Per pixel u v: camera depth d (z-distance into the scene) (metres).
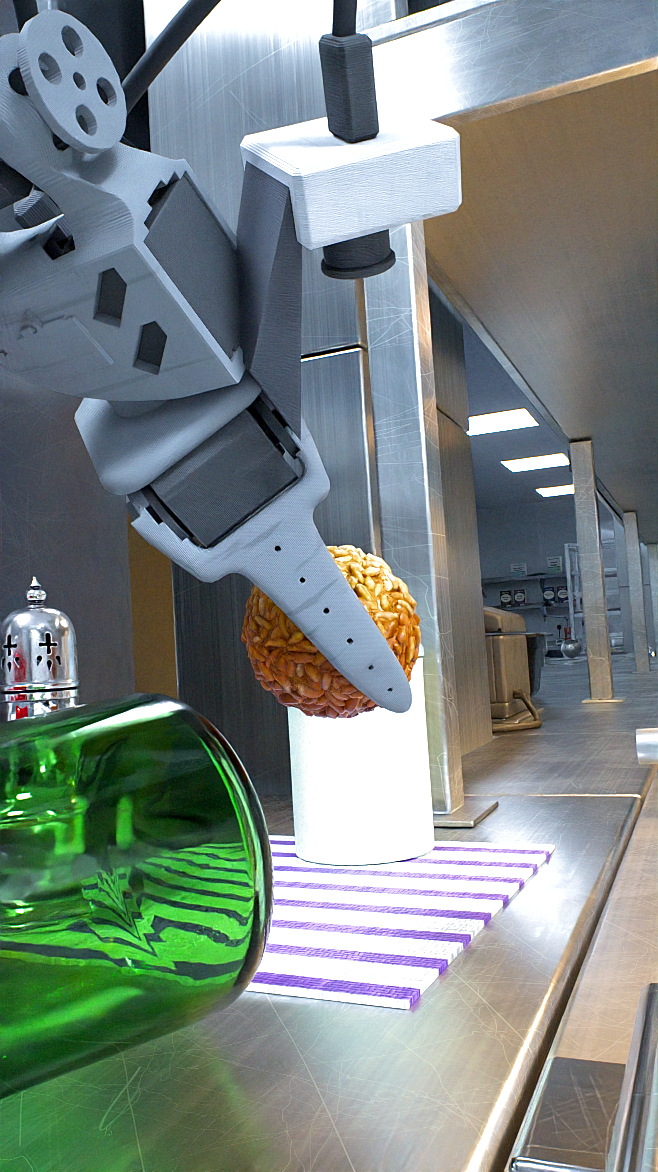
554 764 0.669
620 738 0.810
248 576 0.225
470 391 5.914
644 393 1.064
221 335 0.198
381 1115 0.182
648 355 0.919
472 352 5.122
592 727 0.921
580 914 0.305
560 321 0.804
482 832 0.446
